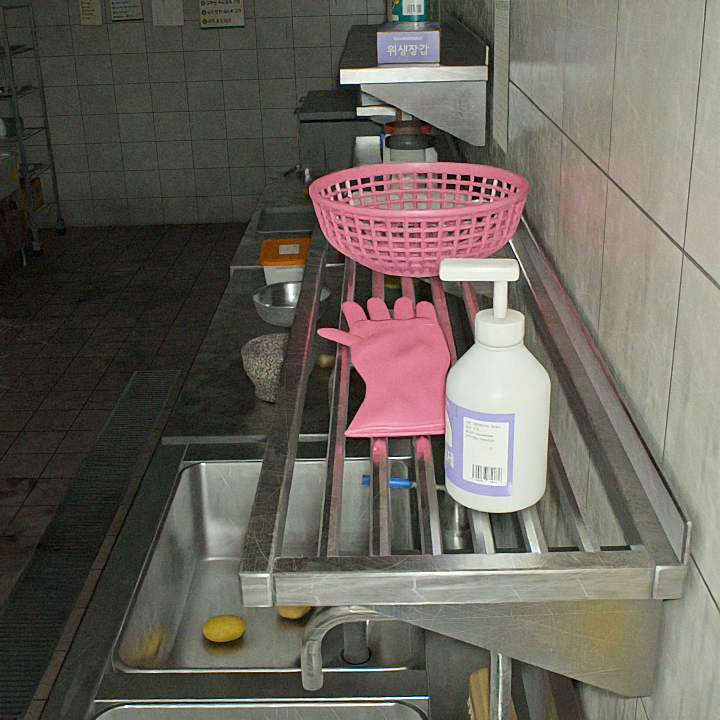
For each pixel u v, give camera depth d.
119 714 1.365
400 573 0.701
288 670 1.425
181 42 6.643
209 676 1.415
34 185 6.617
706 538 0.671
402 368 1.009
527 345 1.499
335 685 1.390
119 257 6.399
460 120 1.927
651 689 0.798
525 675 1.357
